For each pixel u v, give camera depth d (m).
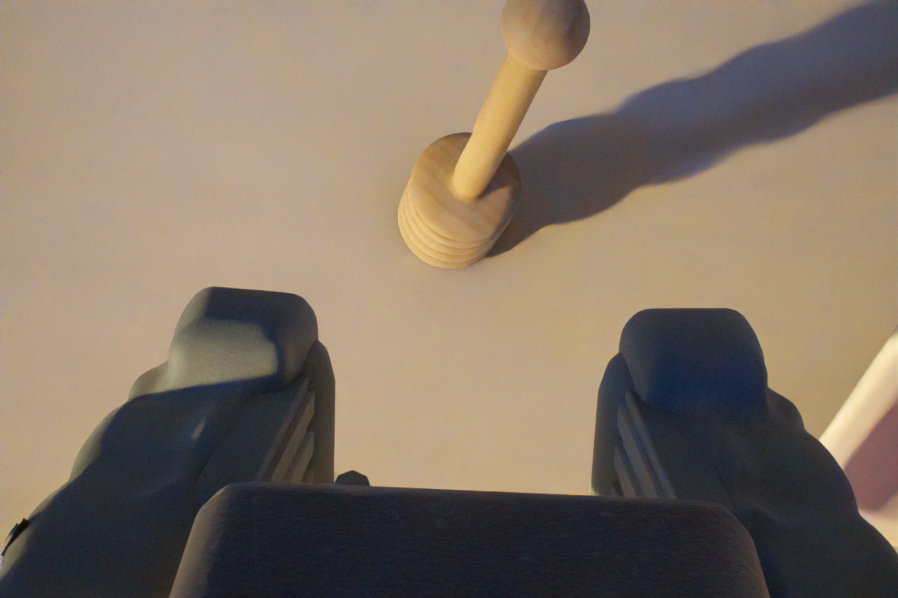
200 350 0.189
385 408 0.325
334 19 0.339
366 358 0.326
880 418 0.263
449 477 0.323
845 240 0.344
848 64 0.353
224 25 0.336
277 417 0.184
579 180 0.339
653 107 0.345
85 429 0.316
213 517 0.094
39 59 0.330
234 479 0.170
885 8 0.356
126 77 0.331
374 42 0.340
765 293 0.340
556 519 0.094
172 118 0.331
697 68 0.348
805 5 0.354
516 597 0.086
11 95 0.327
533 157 0.339
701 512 0.096
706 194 0.342
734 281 0.339
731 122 0.346
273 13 0.338
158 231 0.326
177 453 0.178
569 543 0.092
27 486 0.313
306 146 0.333
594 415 0.330
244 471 0.172
